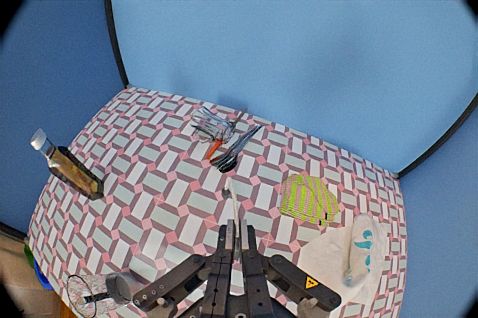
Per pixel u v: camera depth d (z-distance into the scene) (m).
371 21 0.157
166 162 0.344
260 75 0.363
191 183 0.326
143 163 0.331
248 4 0.221
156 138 0.377
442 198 0.196
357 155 0.461
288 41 0.271
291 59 0.304
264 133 0.442
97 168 0.294
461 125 0.134
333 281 0.190
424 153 0.307
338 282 0.183
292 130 0.469
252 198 0.329
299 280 0.073
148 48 0.349
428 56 0.123
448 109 0.160
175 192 0.308
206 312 0.050
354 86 0.294
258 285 0.068
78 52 0.207
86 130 0.350
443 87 0.138
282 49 0.291
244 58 0.335
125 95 0.466
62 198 0.217
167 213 0.280
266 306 0.055
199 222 0.283
